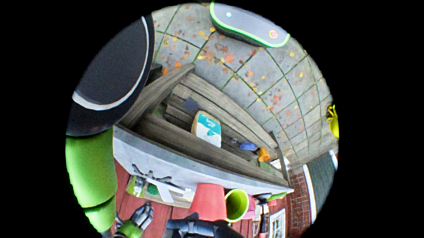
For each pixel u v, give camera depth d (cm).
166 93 31.3
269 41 23.6
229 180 20.1
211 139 60.4
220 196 20.6
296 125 89.1
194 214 11.3
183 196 43.6
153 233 38.4
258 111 89.8
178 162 15.9
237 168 29.7
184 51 53.4
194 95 62.2
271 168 192.3
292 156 150.7
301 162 169.3
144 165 19.5
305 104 62.2
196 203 19.6
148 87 23.2
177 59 59.2
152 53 5.2
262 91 71.0
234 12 15.4
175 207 57.5
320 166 122.1
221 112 71.1
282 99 70.2
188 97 64.0
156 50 50.9
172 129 23.3
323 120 62.7
